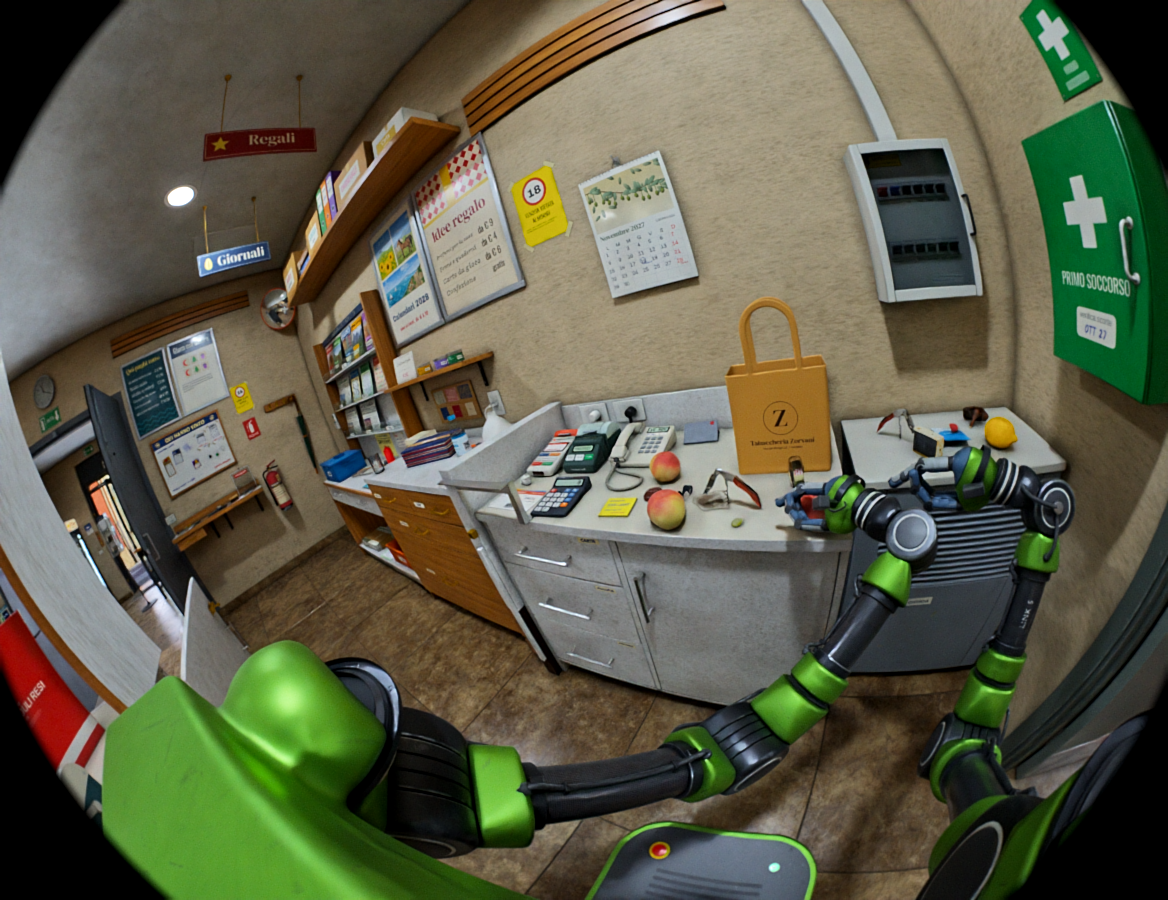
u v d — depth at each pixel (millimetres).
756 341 968
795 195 731
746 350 695
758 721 293
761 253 855
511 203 1175
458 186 1245
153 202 697
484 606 1493
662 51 673
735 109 687
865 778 458
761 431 745
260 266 2385
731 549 617
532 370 1451
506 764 205
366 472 2247
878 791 394
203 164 812
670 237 952
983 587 480
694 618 762
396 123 1009
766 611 646
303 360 3011
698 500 769
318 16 466
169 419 1736
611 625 945
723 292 960
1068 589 214
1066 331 216
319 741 97
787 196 744
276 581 2497
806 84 544
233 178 1111
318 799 68
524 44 823
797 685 304
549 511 897
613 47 716
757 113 664
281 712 96
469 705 1166
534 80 887
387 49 891
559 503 914
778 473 760
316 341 2660
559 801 187
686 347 1091
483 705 1161
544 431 1336
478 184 1197
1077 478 251
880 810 334
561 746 932
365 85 1082
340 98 1079
